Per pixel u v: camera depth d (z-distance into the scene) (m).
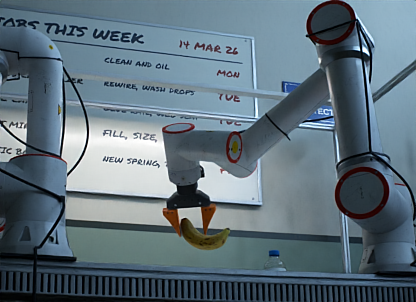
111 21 3.089
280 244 3.001
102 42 3.048
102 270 1.656
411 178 3.272
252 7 3.319
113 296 1.595
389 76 3.411
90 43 3.032
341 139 1.875
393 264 1.841
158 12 3.179
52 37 2.994
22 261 1.609
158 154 2.963
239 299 1.673
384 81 3.394
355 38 1.934
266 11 3.333
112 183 2.874
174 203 2.170
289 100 2.119
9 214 1.670
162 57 3.102
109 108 2.889
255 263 2.946
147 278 1.628
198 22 3.218
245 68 3.195
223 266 2.906
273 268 2.170
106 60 3.028
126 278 1.616
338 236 3.083
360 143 1.842
